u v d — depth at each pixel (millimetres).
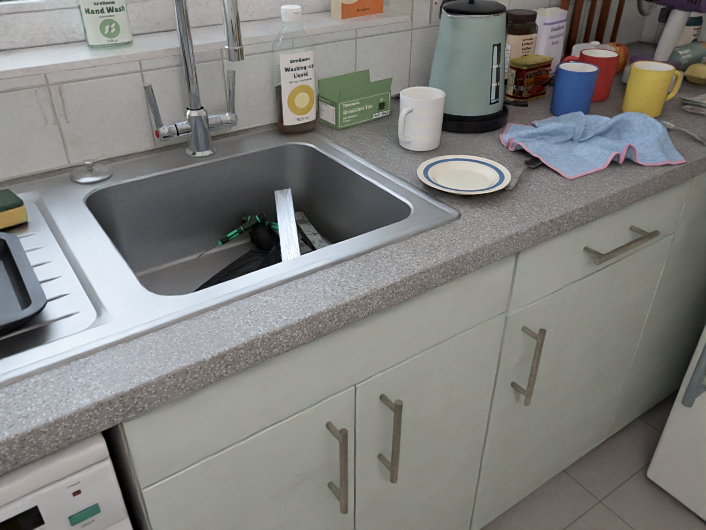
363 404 867
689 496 1466
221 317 693
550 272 1003
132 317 689
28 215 908
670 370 1579
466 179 991
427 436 1013
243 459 771
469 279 879
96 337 659
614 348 1302
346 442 808
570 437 1388
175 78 1083
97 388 598
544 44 1439
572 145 1126
